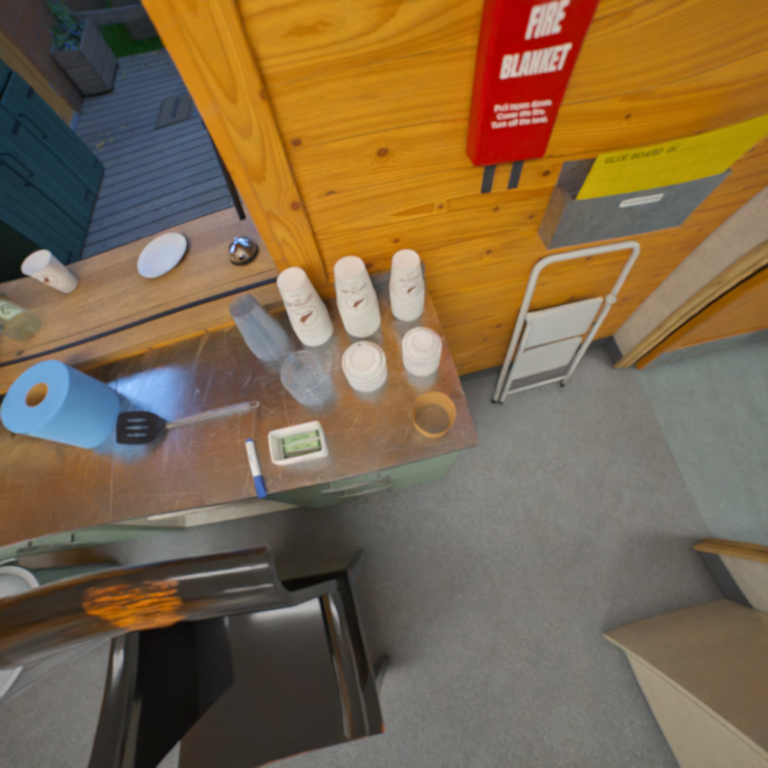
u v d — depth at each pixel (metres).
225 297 0.869
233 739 0.857
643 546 1.375
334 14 0.381
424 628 1.347
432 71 0.465
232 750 0.848
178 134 2.974
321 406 0.818
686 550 1.349
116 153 2.975
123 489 0.775
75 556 1.559
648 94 0.557
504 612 1.341
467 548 1.464
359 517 1.557
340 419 0.803
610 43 0.474
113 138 3.096
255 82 0.413
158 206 2.551
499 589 1.381
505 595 1.368
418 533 1.509
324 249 0.770
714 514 1.391
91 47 3.344
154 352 0.920
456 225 0.788
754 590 1.161
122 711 0.712
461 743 1.170
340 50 0.417
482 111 0.493
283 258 0.758
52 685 1.361
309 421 0.807
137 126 3.138
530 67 0.439
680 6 0.461
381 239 0.782
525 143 0.557
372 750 1.184
